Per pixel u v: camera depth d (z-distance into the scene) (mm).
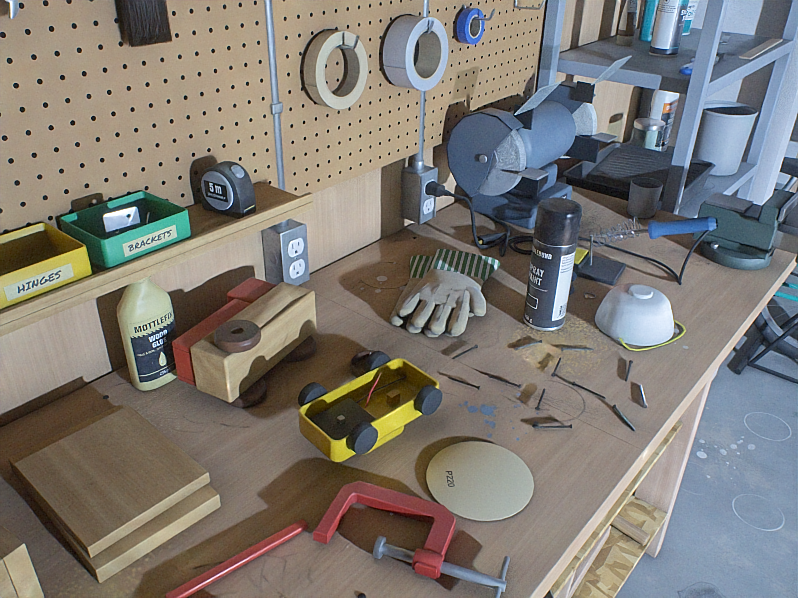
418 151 1327
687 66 1481
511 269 1268
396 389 915
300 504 781
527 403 940
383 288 1201
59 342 913
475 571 690
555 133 1383
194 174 953
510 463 836
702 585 1749
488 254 1318
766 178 2054
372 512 773
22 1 719
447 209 1498
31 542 732
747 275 1261
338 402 873
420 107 1285
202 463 834
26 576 598
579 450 863
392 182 1342
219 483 806
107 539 700
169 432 880
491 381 980
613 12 1818
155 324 912
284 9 975
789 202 1221
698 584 1751
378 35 1137
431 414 917
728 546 1854
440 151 1430
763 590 1740
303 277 1162
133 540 712
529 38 1495
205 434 877
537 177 1261
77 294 753
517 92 1533
